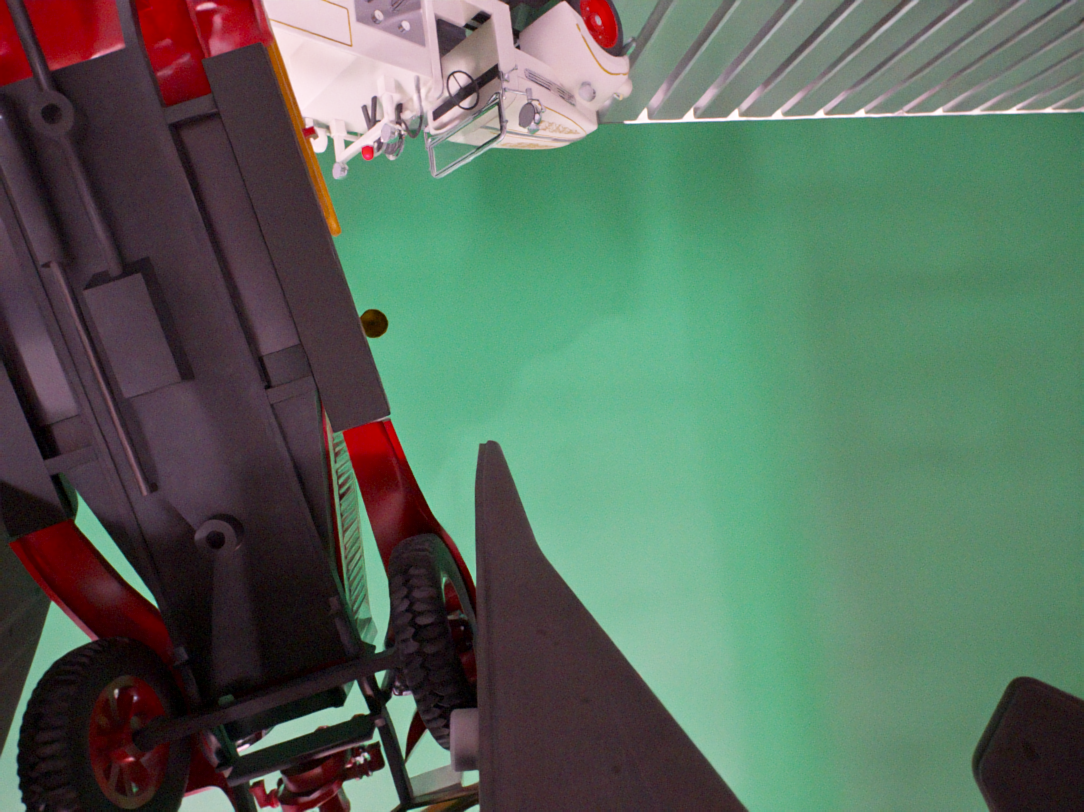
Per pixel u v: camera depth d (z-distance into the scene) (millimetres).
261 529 87
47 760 75
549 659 56
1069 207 570
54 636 406
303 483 88
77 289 83
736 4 367
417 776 95
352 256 453
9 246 83
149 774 91
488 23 314
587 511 474
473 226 470
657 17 380
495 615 61
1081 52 472
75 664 83
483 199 473
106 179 82
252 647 89
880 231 533
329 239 84
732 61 444
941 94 513
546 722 50
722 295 503
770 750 489
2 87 80
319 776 88
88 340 81
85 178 80
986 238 552
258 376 85
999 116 562
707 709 482
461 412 461
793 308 514
